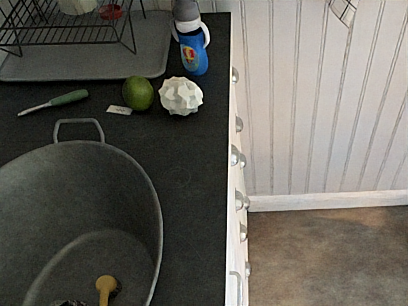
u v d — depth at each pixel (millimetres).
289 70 1281
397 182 1782
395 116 1462
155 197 699
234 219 1006
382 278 1676
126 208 857
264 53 1228
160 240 646
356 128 1500
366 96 1381
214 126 844
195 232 685
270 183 1745
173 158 789
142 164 780
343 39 1203
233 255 951
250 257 1743
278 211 1891
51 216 839
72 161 804
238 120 1246
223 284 625
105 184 837
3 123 851
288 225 1842
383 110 1436
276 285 1661
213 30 1063
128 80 814
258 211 1892
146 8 1102
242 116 1426
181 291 619
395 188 1817
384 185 1794
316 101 1388
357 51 1238
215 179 756
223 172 766
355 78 1318
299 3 1111
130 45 1020
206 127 842
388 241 1785
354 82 1331
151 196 719
